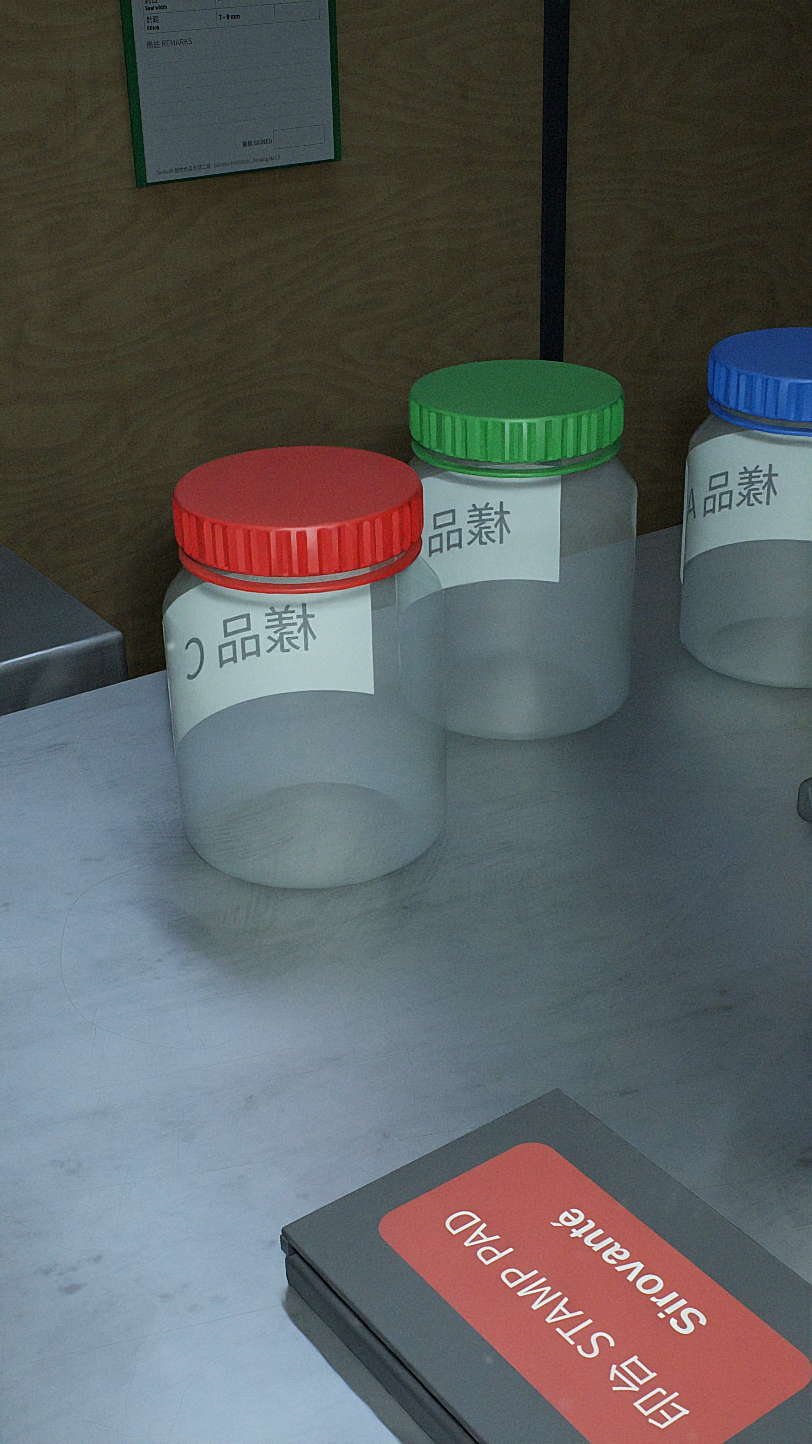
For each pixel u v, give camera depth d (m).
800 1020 0.470
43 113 1.622
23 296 1.676
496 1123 0.411
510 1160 0.399
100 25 1.621
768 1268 0.368
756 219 2.167
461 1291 0.364
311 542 0.483
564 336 2.064
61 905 0.528
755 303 2.218
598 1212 0.384
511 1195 0.389
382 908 0.523
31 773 0.604
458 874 0.539
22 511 1.757
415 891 0.531
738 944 0.502
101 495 1.800
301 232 1.818
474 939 0.508
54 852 0.556
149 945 0.508
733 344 0.640
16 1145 0.432
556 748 0.612
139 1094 0.448
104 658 0.709
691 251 2.126
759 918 0.514
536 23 1.885
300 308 1.851
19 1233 0.404
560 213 1.985
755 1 2.040
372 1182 0.394
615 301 2.088
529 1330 0.354
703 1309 0.358
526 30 1.881
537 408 0.574
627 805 0.575
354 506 0.495
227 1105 0.444
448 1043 0.464
